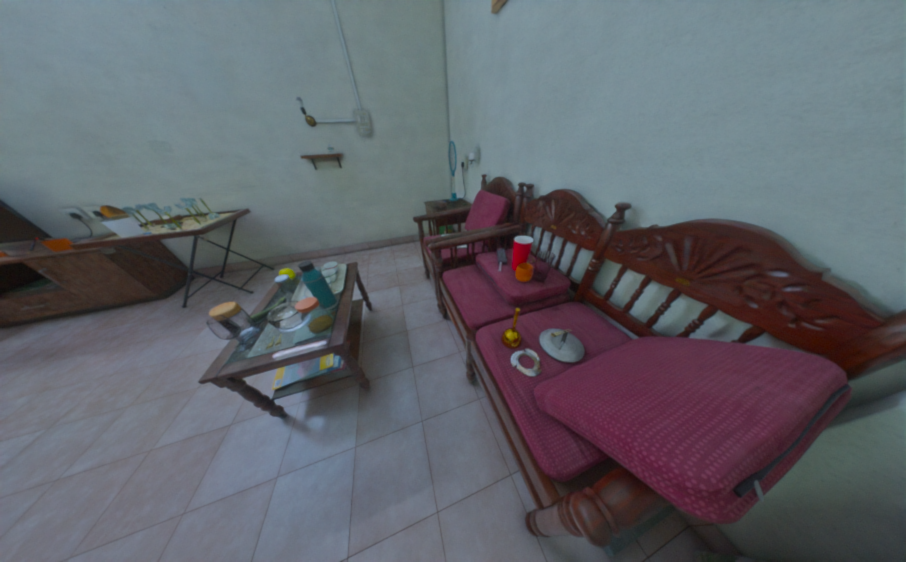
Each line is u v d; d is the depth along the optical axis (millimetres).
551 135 934
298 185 1995
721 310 505
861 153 345
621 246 697
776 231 439
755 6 404
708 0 454
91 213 1639
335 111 1783
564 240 934
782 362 359
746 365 370
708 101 486
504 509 687
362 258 2372
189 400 1050
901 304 342
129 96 1413
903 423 314
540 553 610
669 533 630
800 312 402
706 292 523
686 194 557
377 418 939
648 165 622
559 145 906
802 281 393
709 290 517
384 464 800
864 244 359
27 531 694
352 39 1586
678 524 644
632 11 578
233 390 751
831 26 345
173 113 1513
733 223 457
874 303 362
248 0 1351
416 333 1364
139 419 983
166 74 1411
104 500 750
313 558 621
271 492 747
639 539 623
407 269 2105
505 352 684
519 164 1194
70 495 765
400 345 1286
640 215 672
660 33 535
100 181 1585
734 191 479
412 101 1911
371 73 1723
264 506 718
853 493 367
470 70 1474
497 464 785
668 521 650
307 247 2346
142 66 1364
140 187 1670
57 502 751
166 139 1572
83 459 858
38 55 1233
